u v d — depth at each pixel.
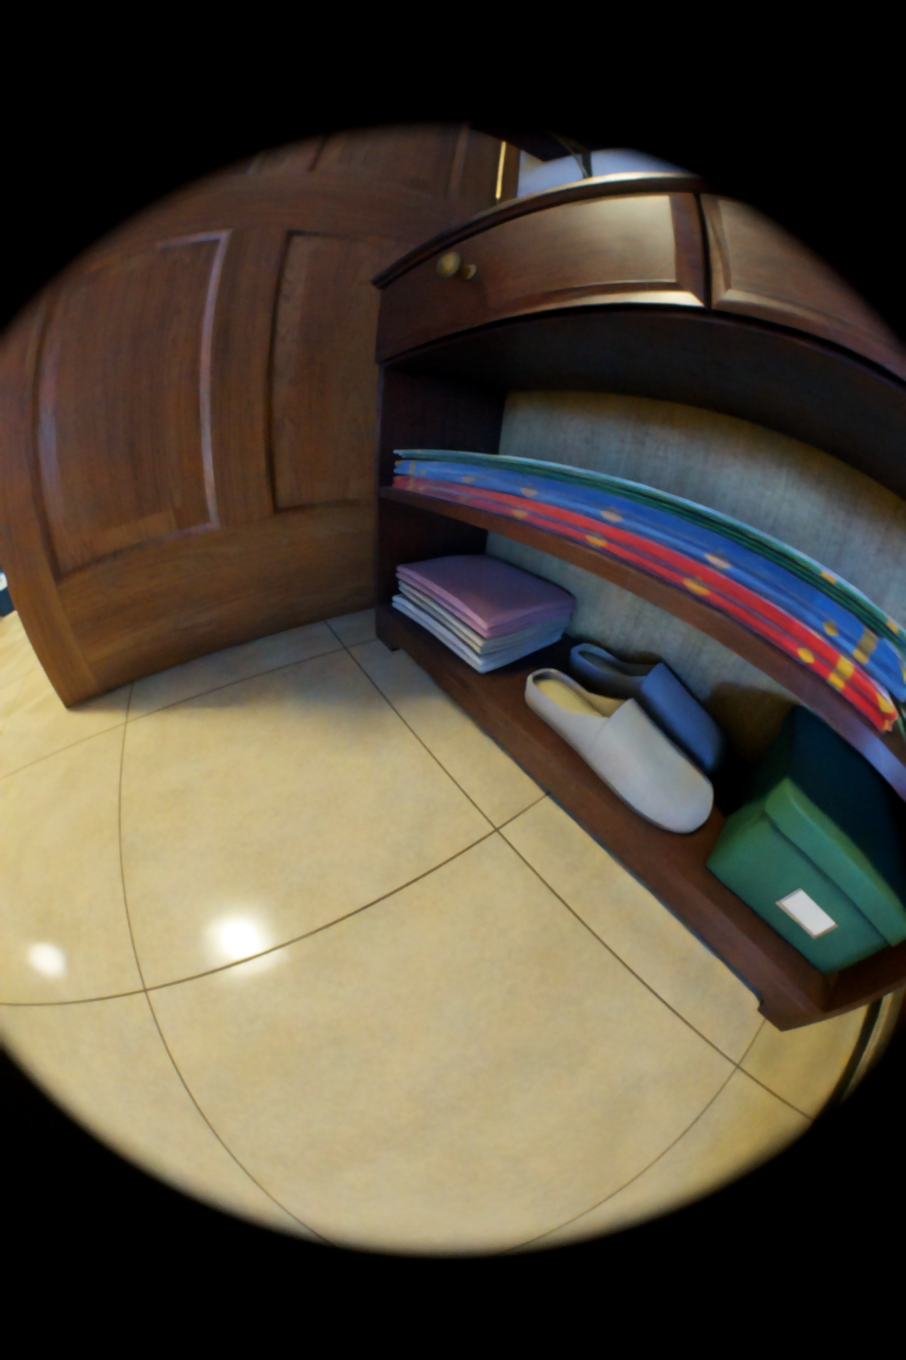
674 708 0.358
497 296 0.160
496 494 0.312
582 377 0.293
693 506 0.161
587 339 0.178
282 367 0.344
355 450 0.508
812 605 0.126
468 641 0.451
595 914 0.282
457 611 0.451
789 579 0.134
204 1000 0.169
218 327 0.231
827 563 0.204
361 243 0.217
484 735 0.476
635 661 0.479
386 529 0.521
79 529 0.286
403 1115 0.121
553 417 0.422
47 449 0.170
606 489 0.220
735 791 0.316
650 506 0.210
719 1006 0.174
